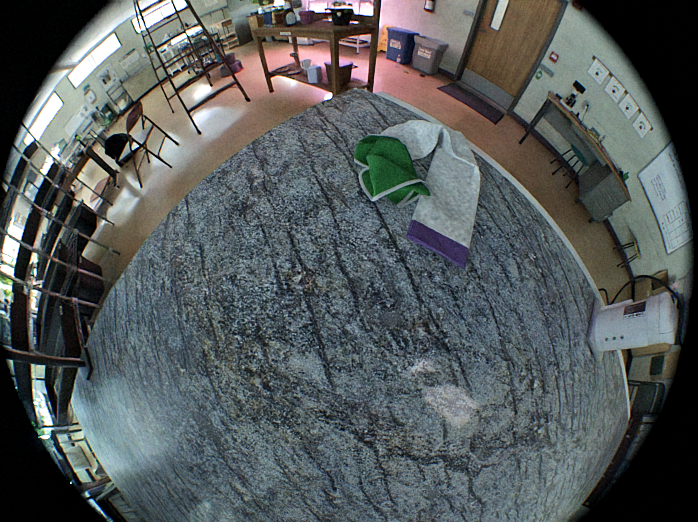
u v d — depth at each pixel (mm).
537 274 240
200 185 292
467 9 862
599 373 163
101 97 1602
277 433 183
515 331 215
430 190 263
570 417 148
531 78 1110
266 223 265
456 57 1663
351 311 230
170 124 1781
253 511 129
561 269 241
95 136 1709
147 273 243
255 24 2378
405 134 312
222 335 219
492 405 185
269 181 288
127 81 1888
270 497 145
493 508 106
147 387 186
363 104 354
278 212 270
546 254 250
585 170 1272
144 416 167
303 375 207
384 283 239
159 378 194
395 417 190
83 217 915
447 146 285
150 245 259
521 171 1433
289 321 226
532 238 259
